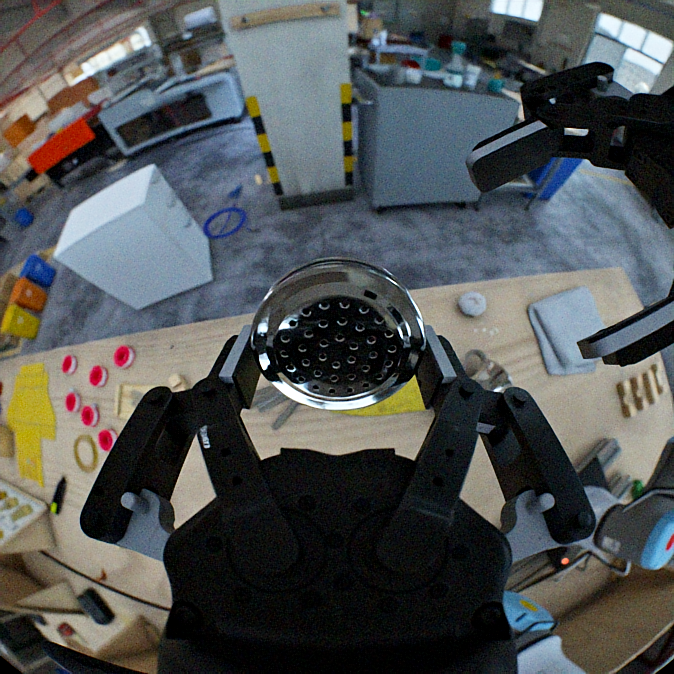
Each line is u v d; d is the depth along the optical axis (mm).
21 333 1279
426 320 470
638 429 332
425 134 1017
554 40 2140
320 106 1000
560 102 65
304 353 95
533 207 1638
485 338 449
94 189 2275
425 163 1197
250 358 103
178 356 468
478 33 3922
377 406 414
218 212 1735
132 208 828
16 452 365
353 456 63
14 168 1982
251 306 1405
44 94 3238
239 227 1648
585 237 1514
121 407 425
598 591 170
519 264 1428
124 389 441
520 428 65
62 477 348
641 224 1603
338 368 97
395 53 4363
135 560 289
